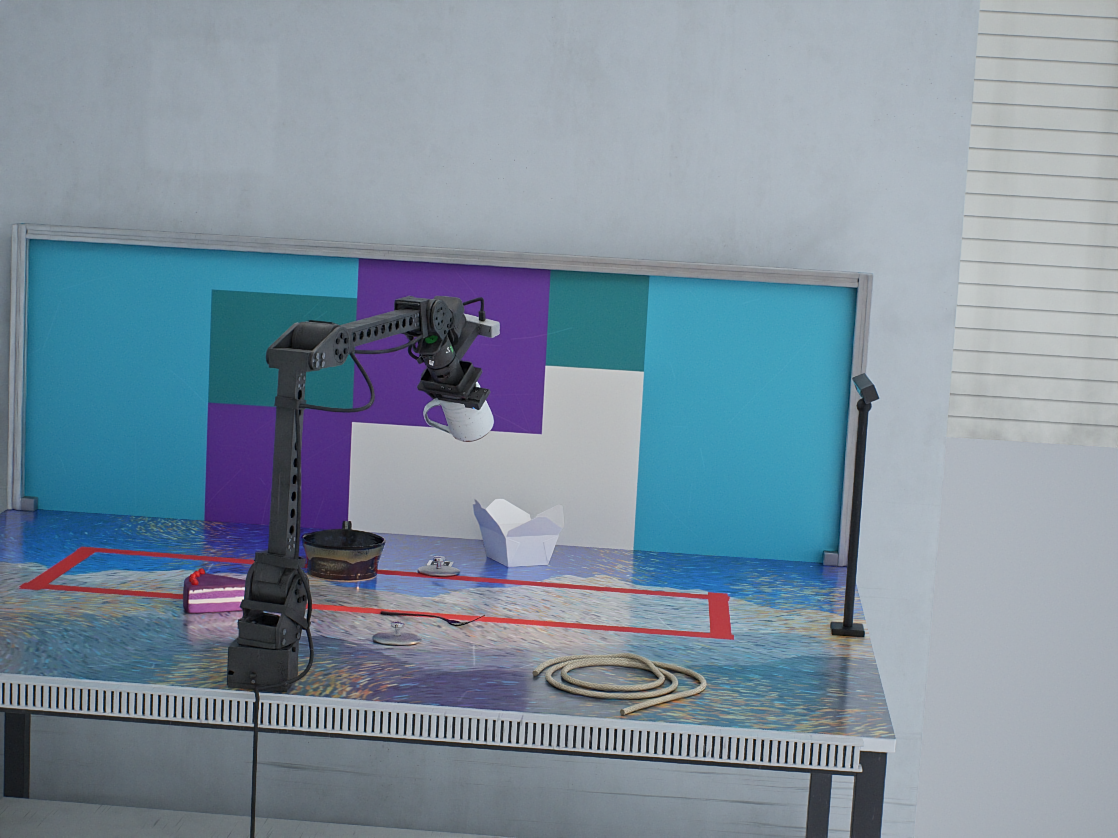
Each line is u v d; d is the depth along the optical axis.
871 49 4.653
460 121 4.731
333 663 3.701
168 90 4.763
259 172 4.775
